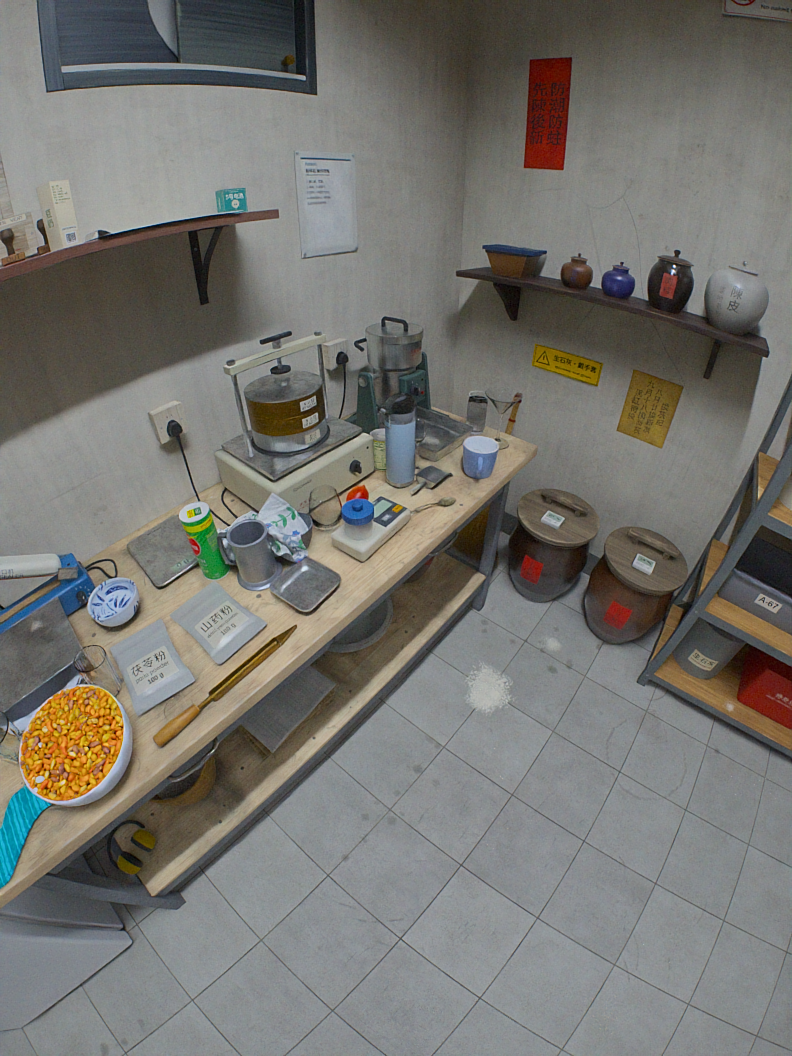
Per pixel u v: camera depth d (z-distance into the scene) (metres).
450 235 1.507
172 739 0.635
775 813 1.065
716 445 1.329
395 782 1.327
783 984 0.610
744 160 0.787
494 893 1.030
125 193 0.660
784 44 0.498
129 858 0.835
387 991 0.810
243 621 0.822
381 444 1.193
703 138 0.825
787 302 0.930
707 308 1.009
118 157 0.605
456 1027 0.722
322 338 1.025
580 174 1.138
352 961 0.878
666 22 0.654
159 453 1.031
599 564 1.659
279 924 0.952
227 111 0.706
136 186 0.668
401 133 1.087
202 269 0.855
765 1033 0.510
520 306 1.582
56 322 0.688
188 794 0.930
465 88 1.150
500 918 0.968
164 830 0.960
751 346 0.926
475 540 2.087
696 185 0.927
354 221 1.147
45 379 0.721
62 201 0.487
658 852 1.060
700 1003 0.653
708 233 0.989
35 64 0.378
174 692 0.696
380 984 0.826
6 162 0.452
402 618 1.580
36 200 0.535
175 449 1.065
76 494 0.885
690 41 0.655
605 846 1.107
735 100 0.694
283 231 0.999
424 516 1.092
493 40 0.982
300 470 1.025
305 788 1.304
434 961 0.878
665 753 1.332
